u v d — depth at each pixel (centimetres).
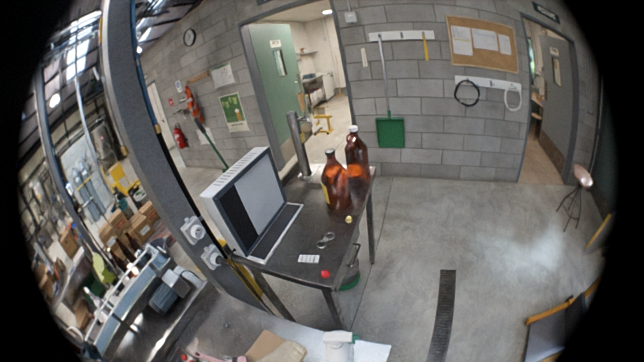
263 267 83.2
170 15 631.9
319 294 159.0
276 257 86.8
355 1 174.9
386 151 258.3
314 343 57.4
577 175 90.7
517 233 146.3
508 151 190.2
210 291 78.9
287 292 164.9
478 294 118.7
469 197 208.6
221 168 397.2
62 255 206.6
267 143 320.7
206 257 73.8
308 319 141.1
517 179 198.5
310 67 677.1
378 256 179.2
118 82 40.5
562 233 109.3
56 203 384.0
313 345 56.8
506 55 137.4
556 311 48.7
